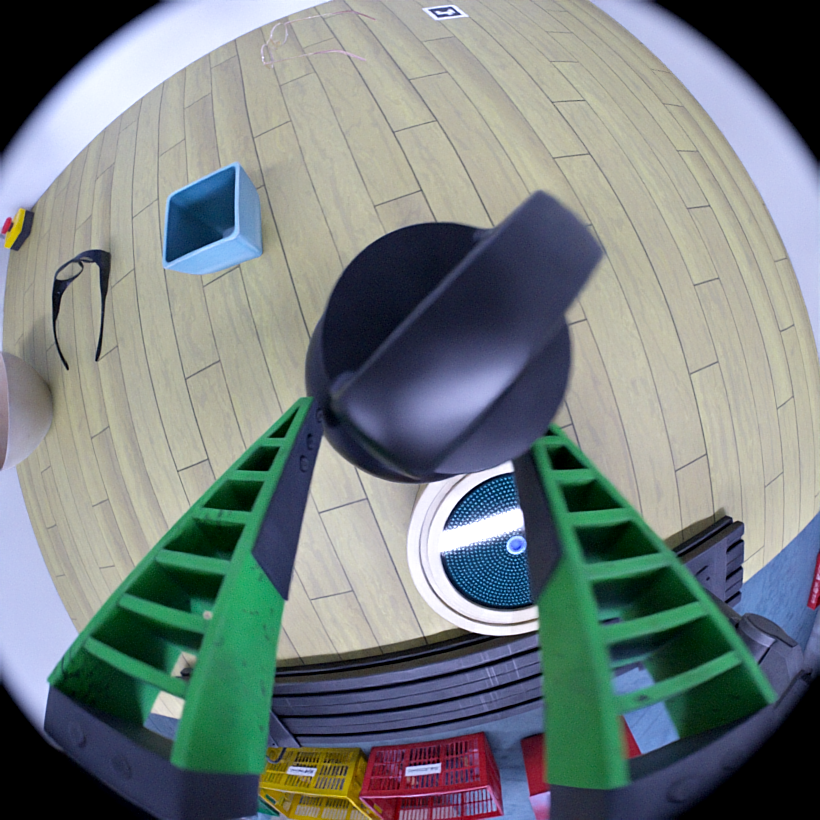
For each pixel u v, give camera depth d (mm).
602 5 265
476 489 276
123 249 375
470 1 307
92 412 390
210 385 368
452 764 1205
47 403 377
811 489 302
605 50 295
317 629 372
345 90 338
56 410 400
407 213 341
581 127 315
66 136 313
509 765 1282
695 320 318
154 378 376
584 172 320
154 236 369
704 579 281
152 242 369
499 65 317
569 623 52
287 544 77
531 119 321
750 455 317
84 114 299
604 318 329
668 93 291
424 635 362
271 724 340
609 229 323
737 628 188
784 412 307
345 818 1069
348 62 334
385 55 329
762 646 145
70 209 387
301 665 375
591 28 291
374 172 341
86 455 395
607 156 315
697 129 292
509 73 317
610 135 312
